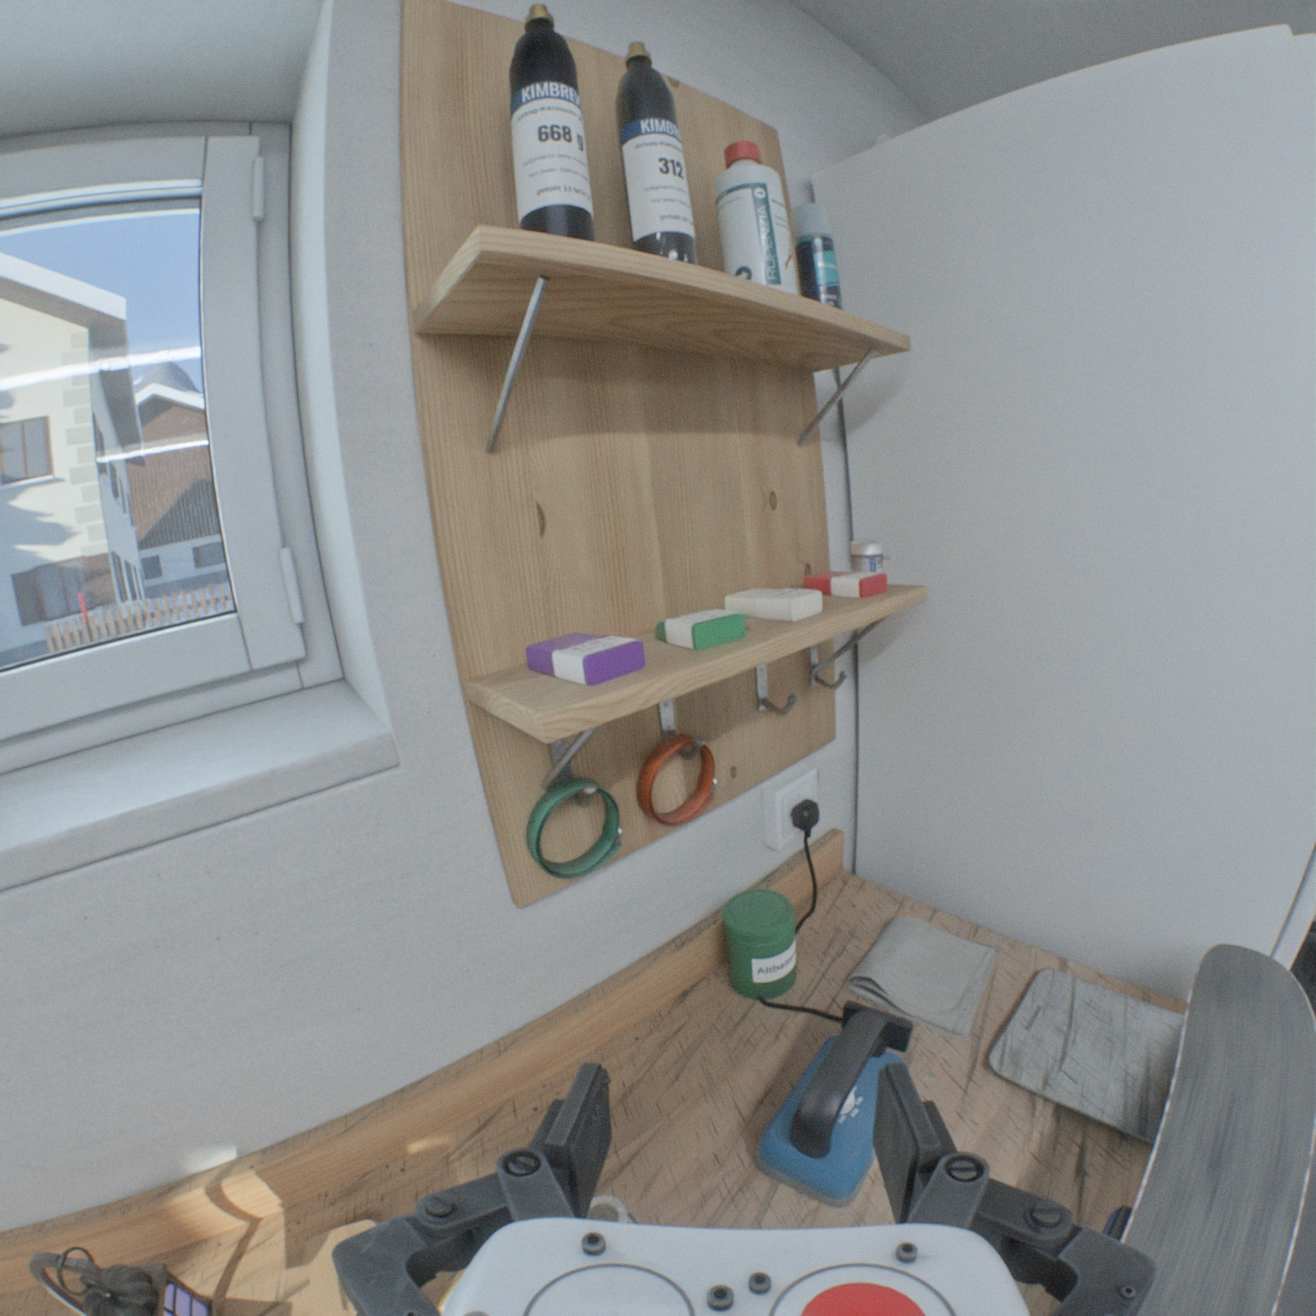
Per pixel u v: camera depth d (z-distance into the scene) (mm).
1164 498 425
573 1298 60
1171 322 369
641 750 541
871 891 747
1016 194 435
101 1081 257
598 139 417
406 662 407
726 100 521
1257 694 384
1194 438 387
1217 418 364
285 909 360
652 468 509
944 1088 428
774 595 509
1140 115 306
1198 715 436
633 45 344
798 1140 348
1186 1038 286
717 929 638
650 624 530
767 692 644
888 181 535
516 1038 488
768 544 620
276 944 356
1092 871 551
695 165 489
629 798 539
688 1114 452
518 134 308
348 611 460
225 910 331
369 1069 406
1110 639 499
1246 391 335
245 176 412
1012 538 563
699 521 552
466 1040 468
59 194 296
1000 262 477
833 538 724
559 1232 77
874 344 514
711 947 636
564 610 471
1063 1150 327
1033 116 383
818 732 726
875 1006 549
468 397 393
